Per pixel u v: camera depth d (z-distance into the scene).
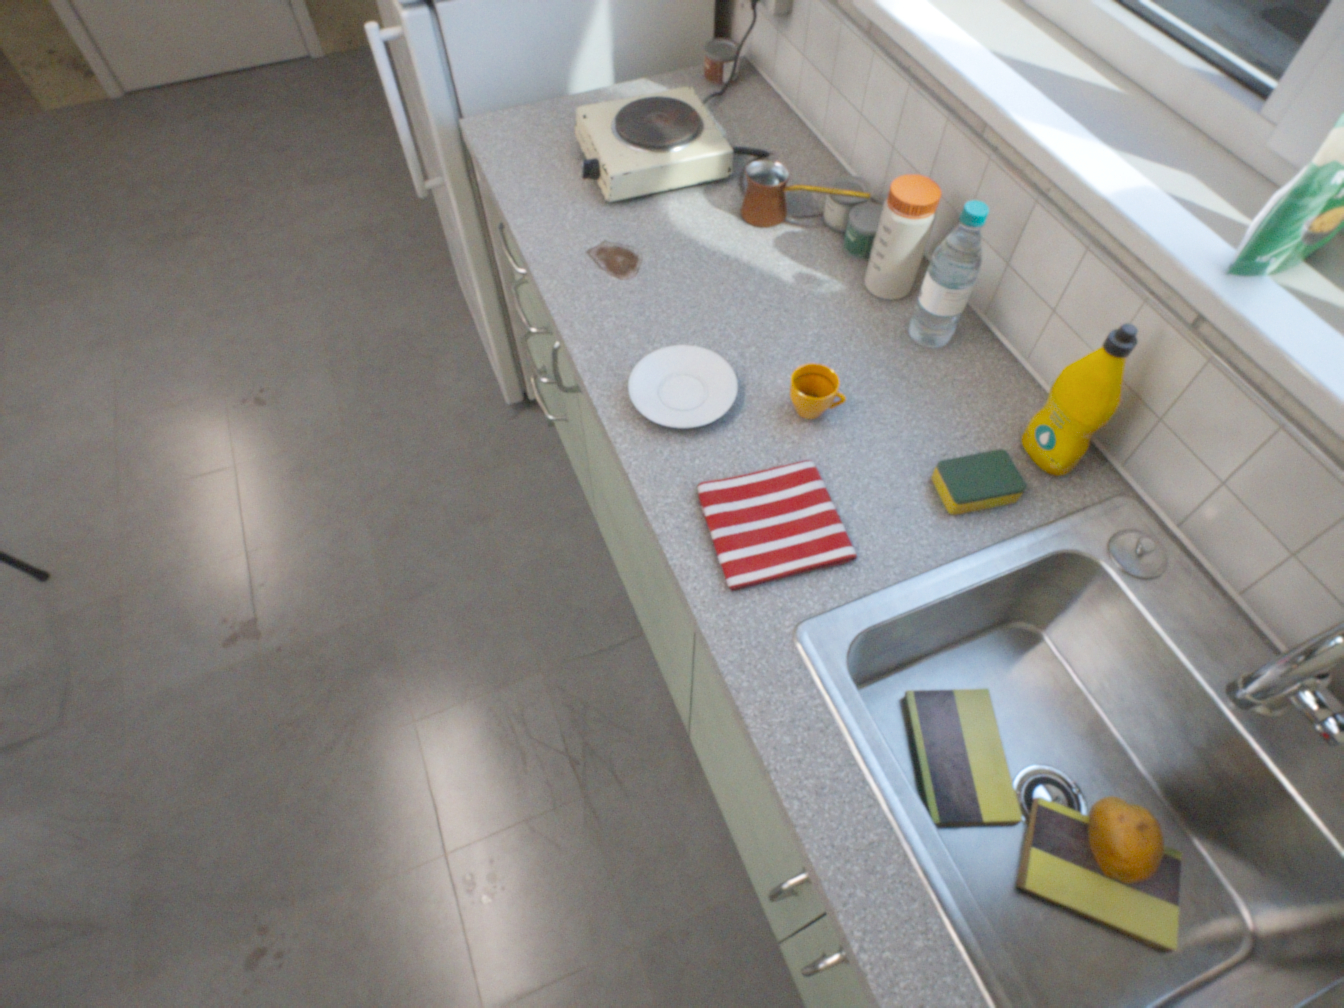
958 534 0.955
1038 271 1.025
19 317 2.455
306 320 2.446
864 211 1.210
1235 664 0.860
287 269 2.577
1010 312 1.100
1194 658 0.864
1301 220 0.753
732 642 0.878
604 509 1.646
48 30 2.905
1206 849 0.911
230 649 1.844
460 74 1.449
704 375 1.086
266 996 1.464
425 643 1.852
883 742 0.814
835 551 0.928
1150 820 0.855
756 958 1.496
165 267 2.583
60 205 2.764
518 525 2.031
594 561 1.972
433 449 2.168
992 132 1.034
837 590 0.913
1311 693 0.775
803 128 1.430
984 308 1.149
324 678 1.804
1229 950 0.860
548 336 1.575
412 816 1.638
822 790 0.790
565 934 1.519
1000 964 0.704
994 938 0.715
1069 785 0.955
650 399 1.059
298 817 1.638
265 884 1.568
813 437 1.037
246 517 2.046
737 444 1.031
